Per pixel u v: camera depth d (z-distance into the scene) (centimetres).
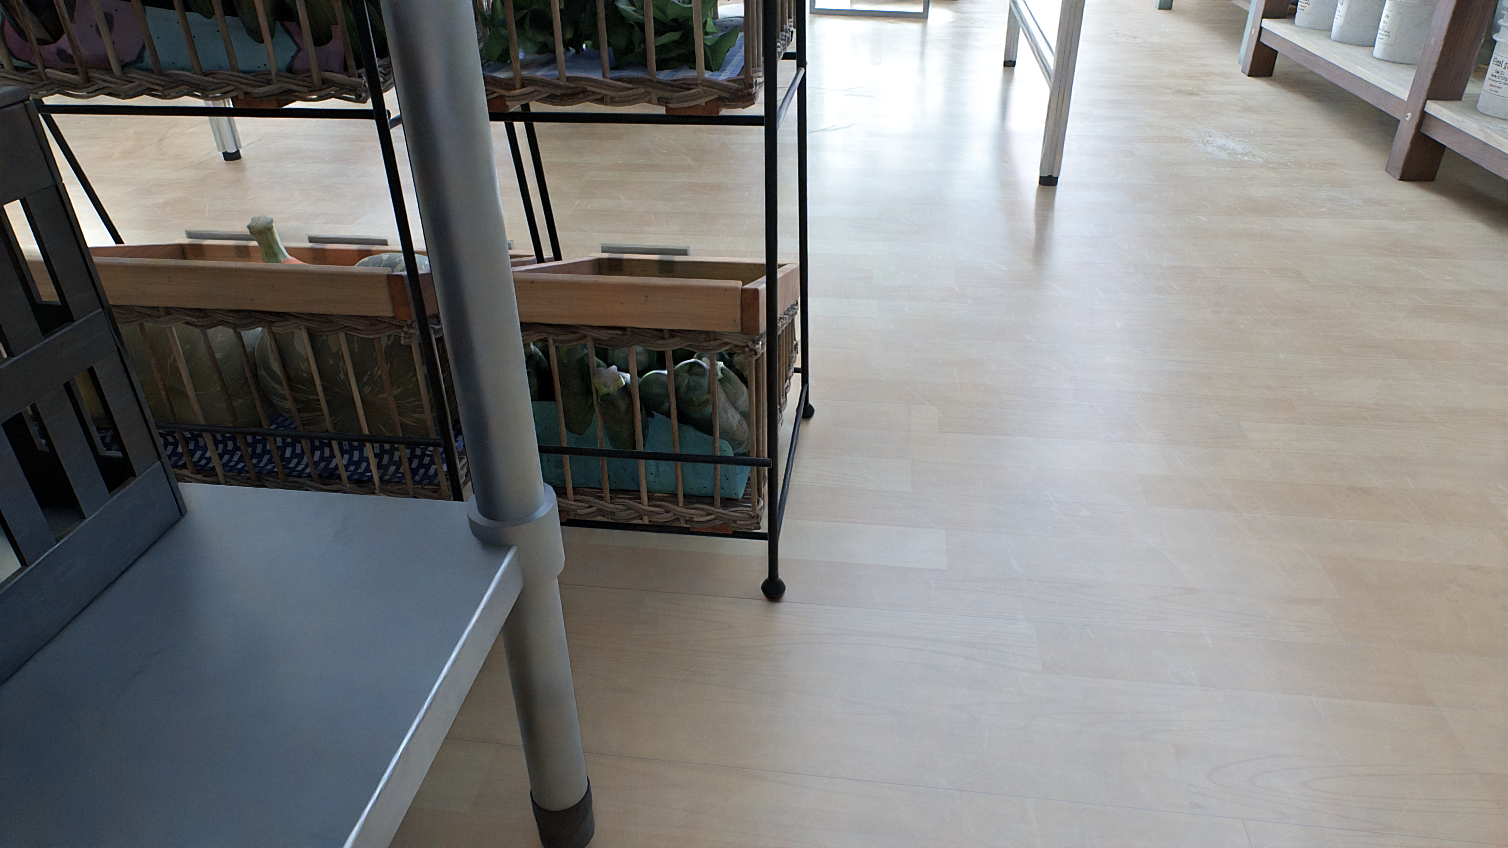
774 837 69.9
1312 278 156.3
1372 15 236.9
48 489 57.1
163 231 185.3
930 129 241.3
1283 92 269.5
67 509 57.6
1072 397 124.3
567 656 61.4
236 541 54.7
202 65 76.8
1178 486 106.9
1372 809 71.1
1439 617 88.3
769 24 66.7
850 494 106.6
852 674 83.5
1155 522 101.3
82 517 49.9
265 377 90.4
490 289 47.4
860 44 344.9
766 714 79.8
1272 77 286.4
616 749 77.0
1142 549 97.5
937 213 186.7
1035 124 243.8
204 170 220.7
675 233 179.5
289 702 44.2
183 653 47.1
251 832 38.4
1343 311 145.3
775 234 74.4
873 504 104.9
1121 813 71.1
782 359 106.1
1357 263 161.4
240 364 93.7
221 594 50.8
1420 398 122.6
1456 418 118.2
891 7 421.0
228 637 48.0
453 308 47.5
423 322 82.5
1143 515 102.4
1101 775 74.1
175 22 76.7
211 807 39.4
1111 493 105.9
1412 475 107.9
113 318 50.8
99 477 50.6
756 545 99.1
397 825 41.6
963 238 174.7
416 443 88.0
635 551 98.6
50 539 47.7
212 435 99.8
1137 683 82.1
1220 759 75.2
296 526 55.8
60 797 40.0
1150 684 81.9
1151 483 107.4
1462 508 102.5
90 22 76.9
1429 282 154.1
